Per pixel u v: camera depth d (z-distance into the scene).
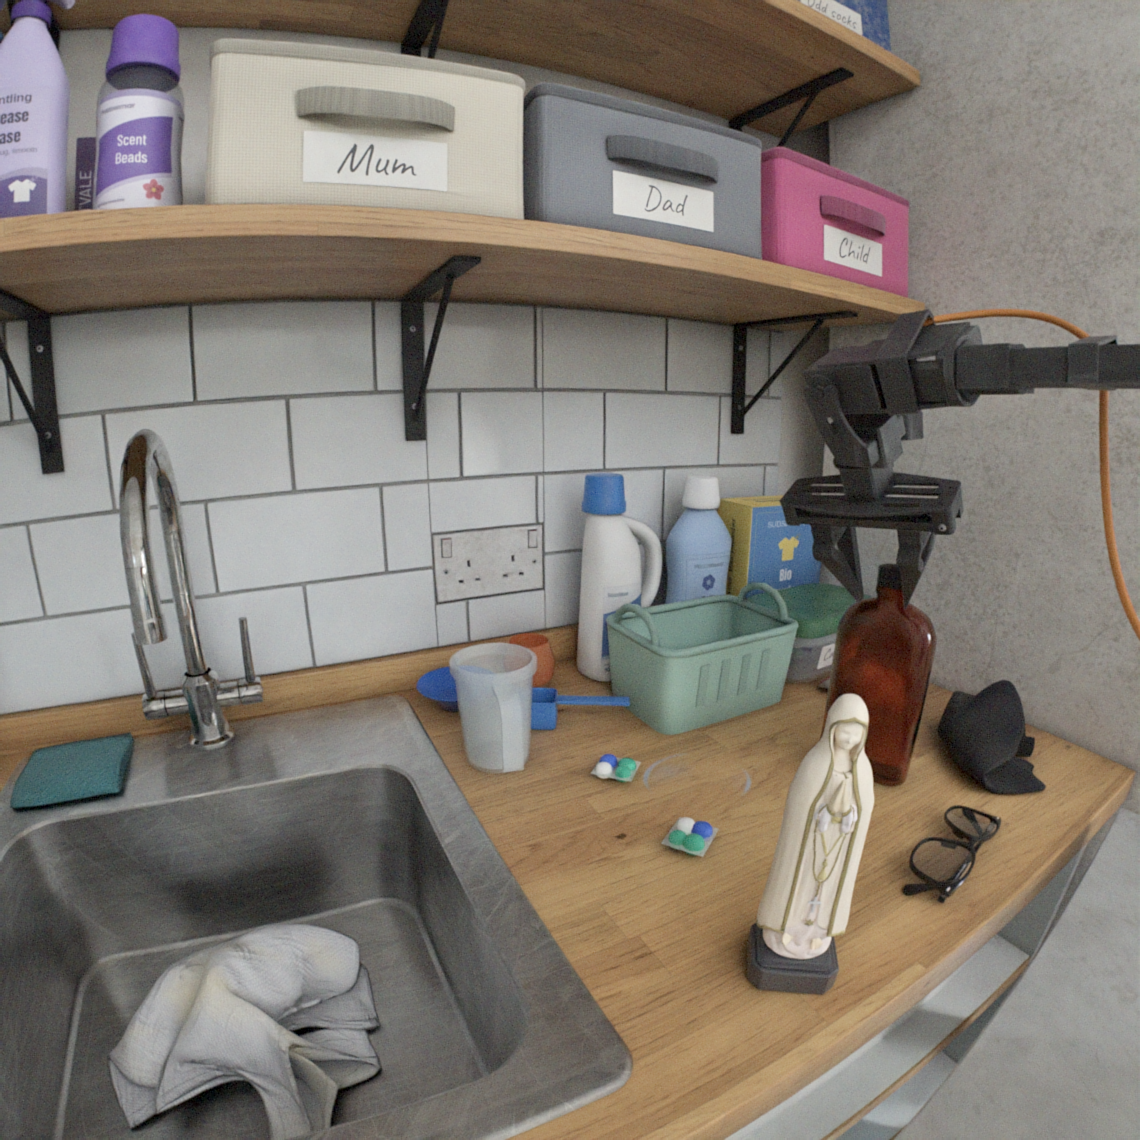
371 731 0.666
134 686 0.631
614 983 0.355
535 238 0.462
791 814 0.320
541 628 0.853
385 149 0.400
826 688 0.765
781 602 0.728
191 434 0.599
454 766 0.607
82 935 0.484
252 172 0.364
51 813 0.476
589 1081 0.284
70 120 0.455
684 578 0.840
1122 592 0.285
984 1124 0.217
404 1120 0.259
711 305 0.719
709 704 0.674
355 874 0.617
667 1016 0.329
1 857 0.412
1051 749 0.581
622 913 0.416
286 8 0.477
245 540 0.653
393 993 0.513
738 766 0.600
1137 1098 0.203
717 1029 0.317
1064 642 0.594
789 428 0.976
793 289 0.590
